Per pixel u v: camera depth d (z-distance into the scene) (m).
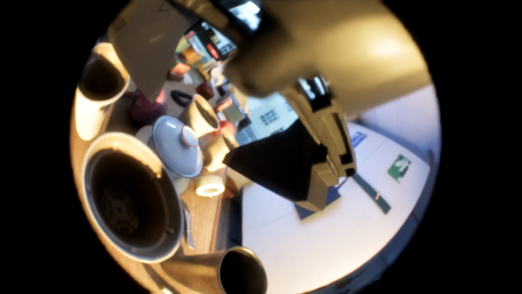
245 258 0.088
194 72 0.612
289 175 0.062
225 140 0.351
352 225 0.585
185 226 0.143
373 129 1.384
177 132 0.153
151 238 0.053
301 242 0.733
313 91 0.050
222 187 0.229
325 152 0.055
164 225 0.069
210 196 0.253
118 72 0.063
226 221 1.501
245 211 1.399
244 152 0.096
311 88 0.051
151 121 0.153
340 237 0.570
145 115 0.135
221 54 1.468
